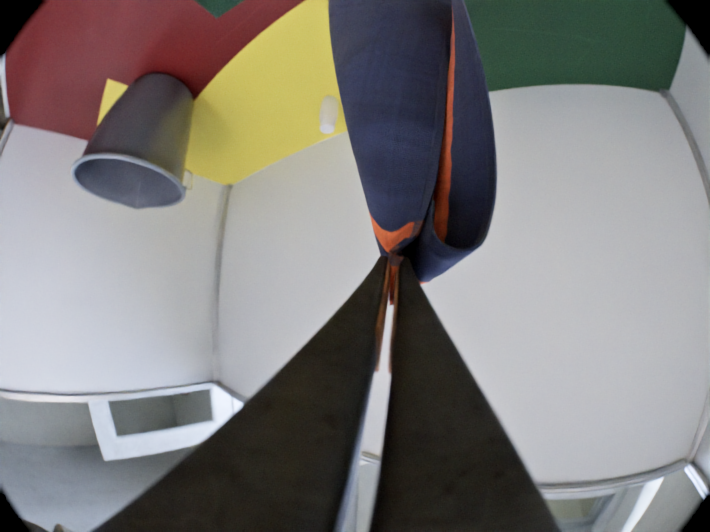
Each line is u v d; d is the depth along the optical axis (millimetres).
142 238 709
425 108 95
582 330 327
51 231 393
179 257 842
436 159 92
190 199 875
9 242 233
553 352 353
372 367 57
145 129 321
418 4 98
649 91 186
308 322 674
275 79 455
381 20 98
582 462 264
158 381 720
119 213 623
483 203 73
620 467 201
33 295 330
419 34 97
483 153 71
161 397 2188
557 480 284
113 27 151
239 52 356
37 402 807
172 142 389
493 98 443
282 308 737
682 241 192
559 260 365
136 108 302
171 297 808
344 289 619
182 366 818
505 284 420
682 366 165
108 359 563
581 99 319
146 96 315
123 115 286
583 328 326
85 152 255
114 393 553
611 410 259
